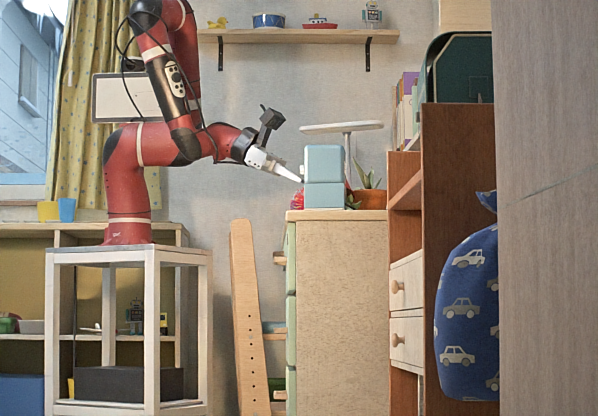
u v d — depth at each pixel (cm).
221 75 427.7
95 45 419.9
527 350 143.6
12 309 413.1
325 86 428.5
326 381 265.2
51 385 336.3
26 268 415.0
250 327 318.1
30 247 415.9
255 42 427.7
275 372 415.8
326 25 420.1
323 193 272.8
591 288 117.8
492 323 186.0
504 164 156.9
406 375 256.7
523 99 146.3
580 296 121.6
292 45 429.9
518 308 148.5
